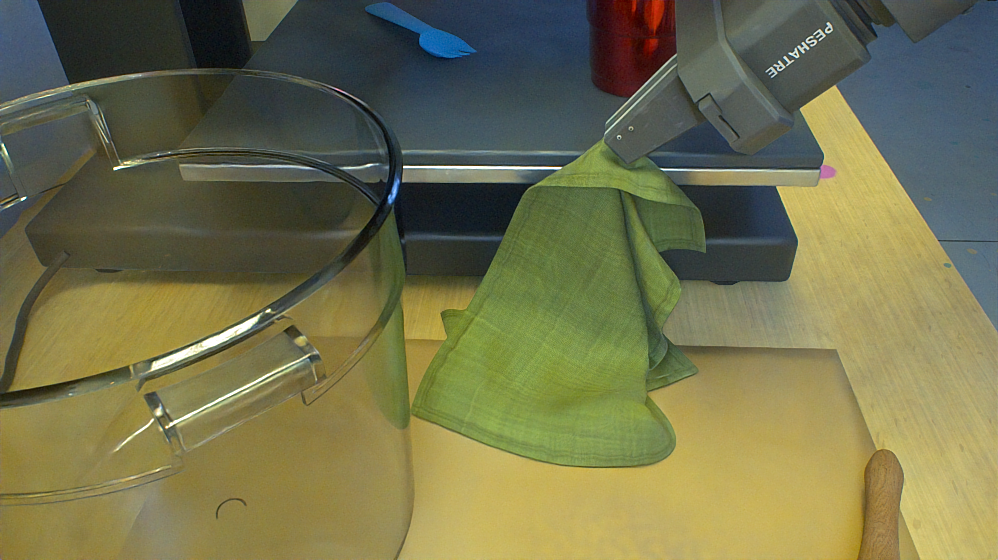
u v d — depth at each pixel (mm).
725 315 526
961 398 460
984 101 2594
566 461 428
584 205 434
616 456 423
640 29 464
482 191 566
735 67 323
